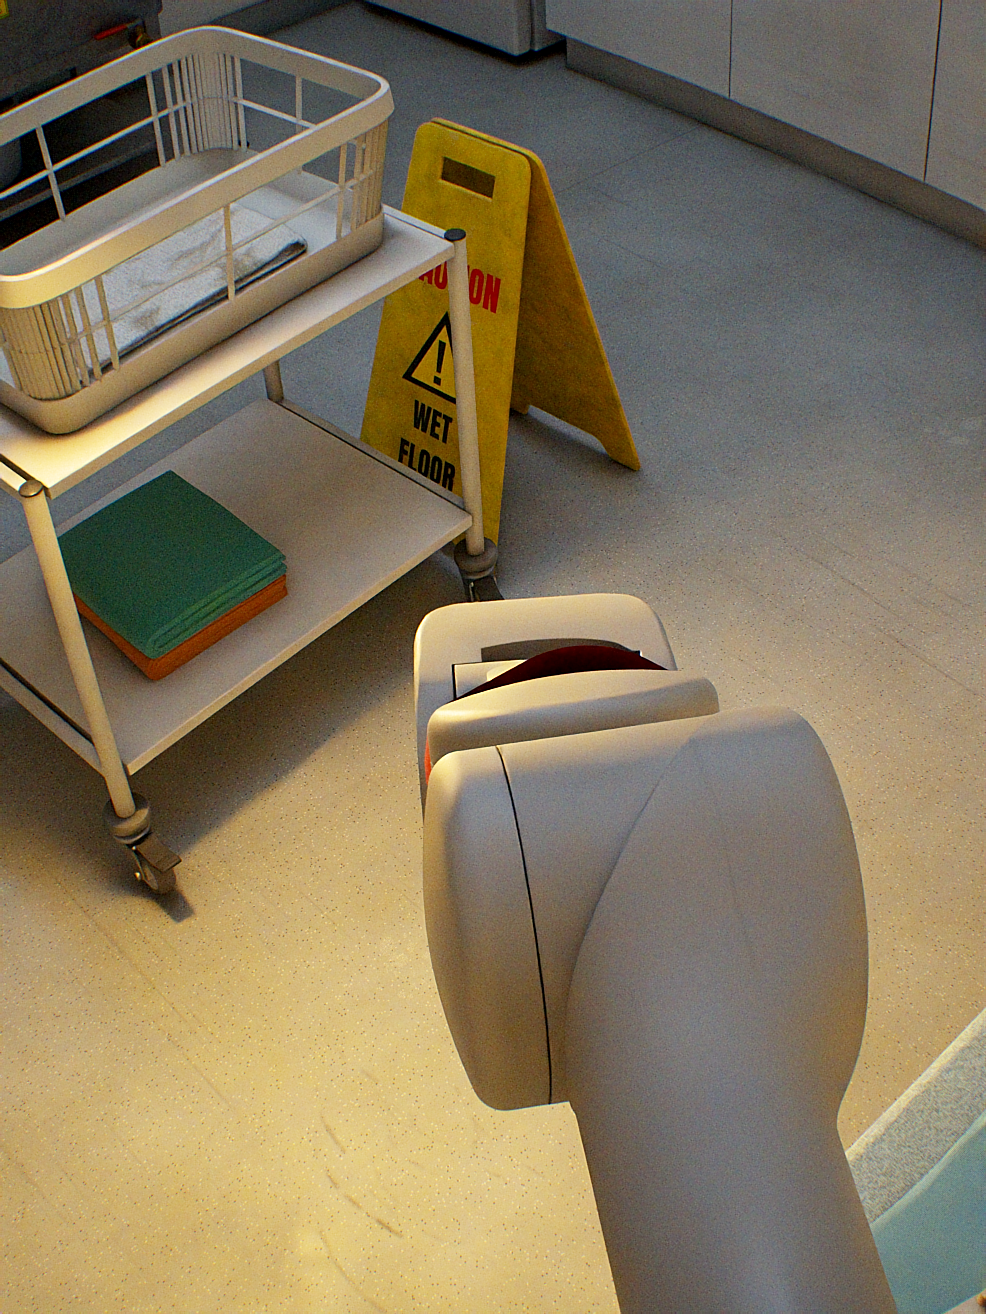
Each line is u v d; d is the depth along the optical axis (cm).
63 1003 191.6
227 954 196.2
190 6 370.6
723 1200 22.5
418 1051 185.8
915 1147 79.1
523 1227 169.4
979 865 200.7
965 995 187.2
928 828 205.3
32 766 218.9
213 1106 181.2
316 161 337.3
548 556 244.4
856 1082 180.0
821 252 303.6
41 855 207.9
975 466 256.4
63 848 208.6
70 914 201.1
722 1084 24.0
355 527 219.9
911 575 238.7
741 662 227.5
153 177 199.4
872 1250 22.5
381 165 182.4
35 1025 189.3
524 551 245.4
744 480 255.4
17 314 154.0
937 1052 182.0
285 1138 178.1
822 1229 22.1
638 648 52.1
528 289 236.3
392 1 383.9
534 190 214.4
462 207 217.5
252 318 179.5
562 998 26.4
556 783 27.6
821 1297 21.1
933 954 191.7
